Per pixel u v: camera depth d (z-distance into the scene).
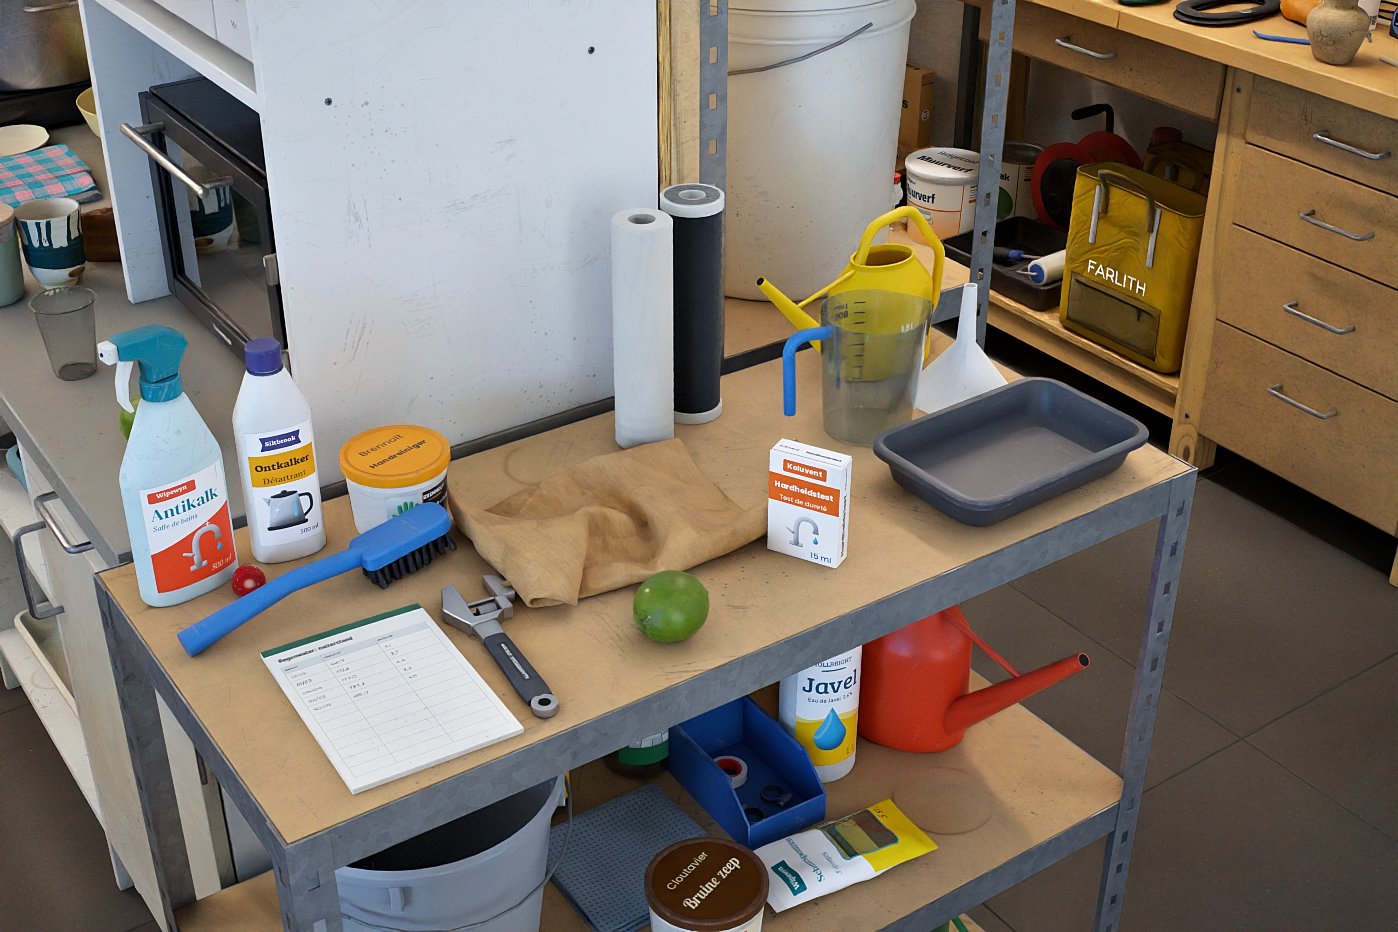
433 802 1.359
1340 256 3.080
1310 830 2.627
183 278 2.054
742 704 2.041
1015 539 1.663
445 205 1.688
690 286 1.780
